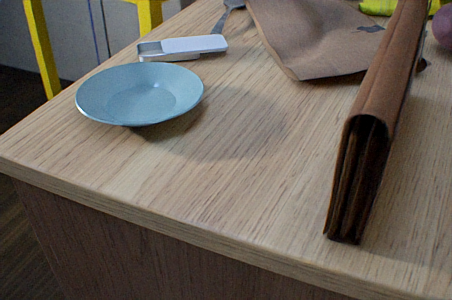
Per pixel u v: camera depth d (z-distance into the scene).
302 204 0.311
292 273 0.288
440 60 0.467
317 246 0.283
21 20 1.843
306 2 0.539
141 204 0.313
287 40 0.483
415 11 0.318
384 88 0.235
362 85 0.247
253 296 0.344
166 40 0.475
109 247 0.391
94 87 0.402
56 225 0.409
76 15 1.701
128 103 0.397
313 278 0.283
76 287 0.486
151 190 0.323
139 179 0.331
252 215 0.304
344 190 0.258
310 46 0.481
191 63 0.460
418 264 0.269
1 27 1.923
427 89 0.422
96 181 0.330
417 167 0.338
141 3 0.821
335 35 0.484
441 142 0.360
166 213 0.306
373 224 0.296
